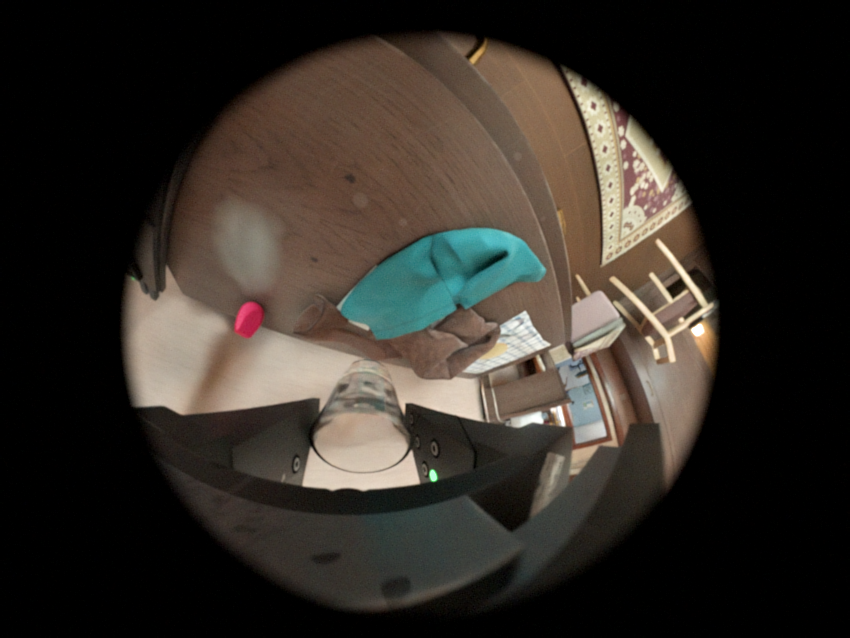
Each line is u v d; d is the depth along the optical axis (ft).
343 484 0.838
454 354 1.034
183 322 0.461
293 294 0.612
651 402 1.755
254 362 0.838
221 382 0.597
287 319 0.764
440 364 1.016
